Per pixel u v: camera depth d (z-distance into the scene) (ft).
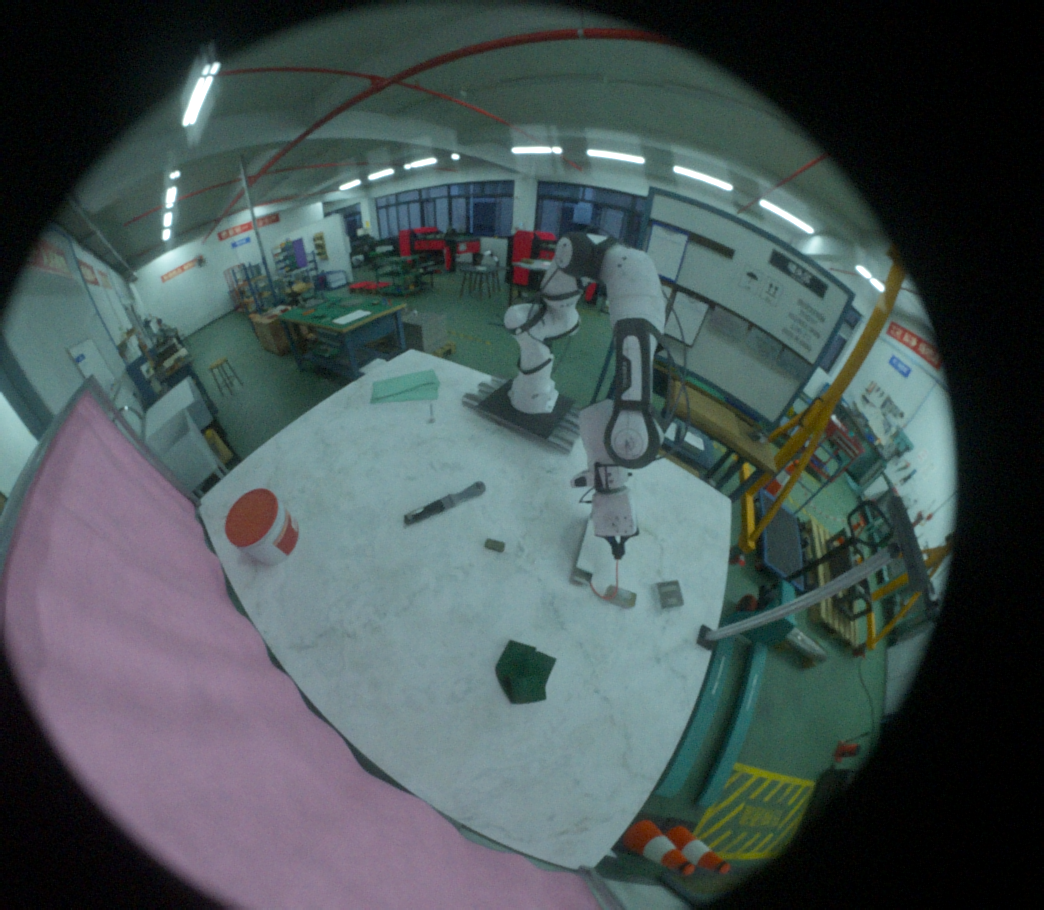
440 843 0.698
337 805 0.684
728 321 3.287
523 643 1.825
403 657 1.765
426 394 3.682
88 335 2.116
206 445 4.645
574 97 3.313
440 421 3.333
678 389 4.567
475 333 11.689
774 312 2.494
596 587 2.071
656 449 1.236
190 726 0.475
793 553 4.097
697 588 1.958
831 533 4.694
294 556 2.235
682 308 3.794
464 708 1.536
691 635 1.700
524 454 2.992
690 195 8.850
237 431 7.853
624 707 1.436
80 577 0.400
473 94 4.031
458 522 2.482
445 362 4.266
